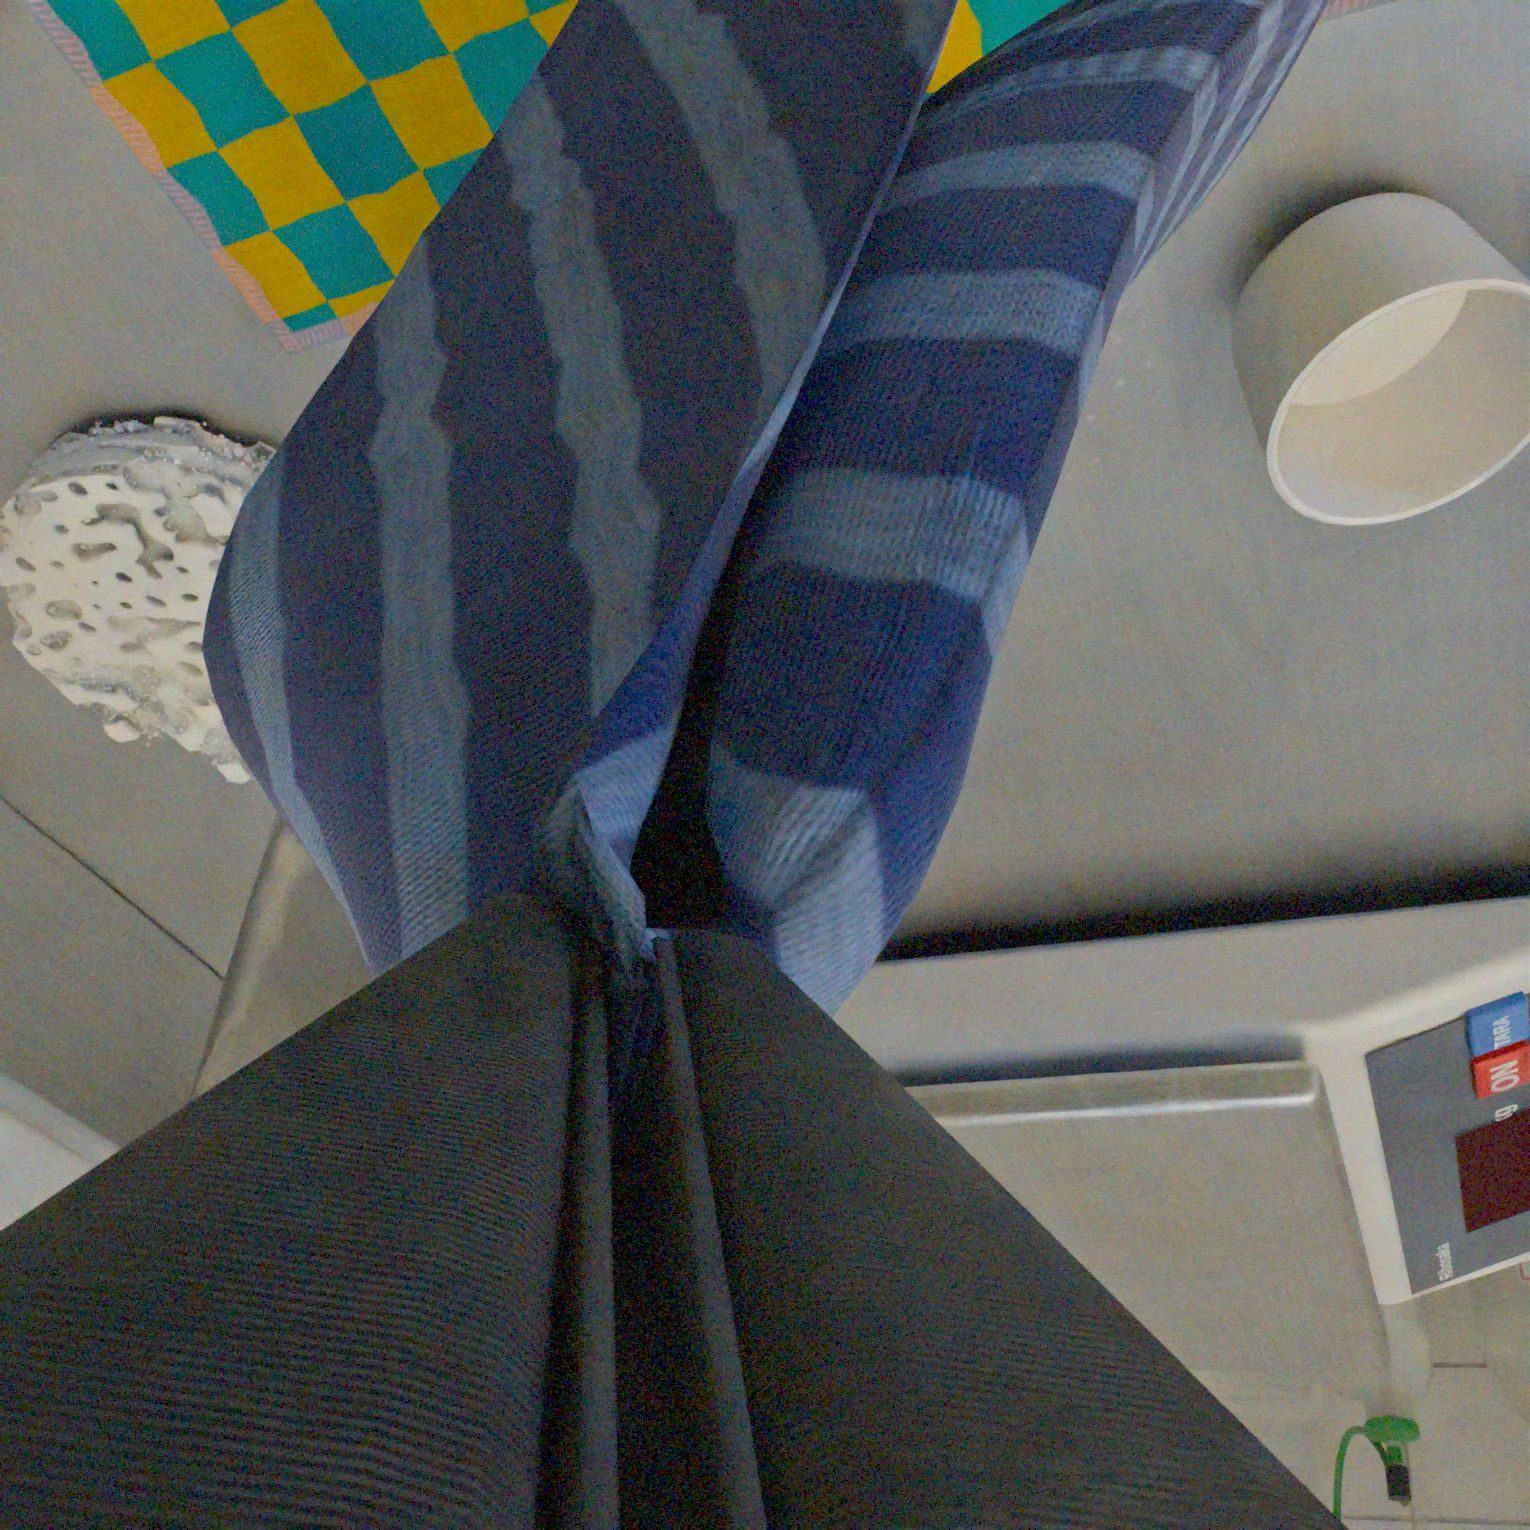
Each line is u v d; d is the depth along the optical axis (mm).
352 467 119
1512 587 342
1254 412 273
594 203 122
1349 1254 465
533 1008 52
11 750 471
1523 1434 1987
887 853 67
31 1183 507
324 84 280
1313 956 421
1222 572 350
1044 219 86
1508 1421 2003
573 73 146
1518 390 273
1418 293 244
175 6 272
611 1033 58
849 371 83
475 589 97
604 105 134
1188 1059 425
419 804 88
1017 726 402
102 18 276
